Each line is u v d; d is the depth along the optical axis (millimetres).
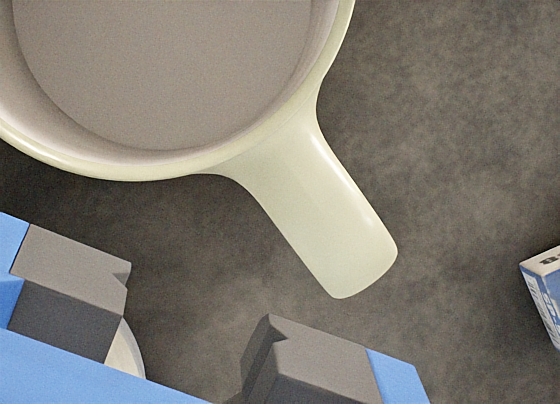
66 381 64
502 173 409
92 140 369
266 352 115
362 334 411
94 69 400
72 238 406
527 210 410
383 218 409
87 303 102
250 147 284
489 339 412
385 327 411
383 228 313
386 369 116
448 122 408
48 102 390
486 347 412
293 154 299
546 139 409
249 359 118
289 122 294
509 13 406
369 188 408
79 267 109
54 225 406
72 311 102
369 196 408
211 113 402
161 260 408
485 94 407
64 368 65
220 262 408
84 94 400
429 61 406
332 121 407
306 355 111
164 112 401
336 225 305
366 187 408
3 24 379
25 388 61
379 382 112
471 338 412
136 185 406
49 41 399
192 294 409
